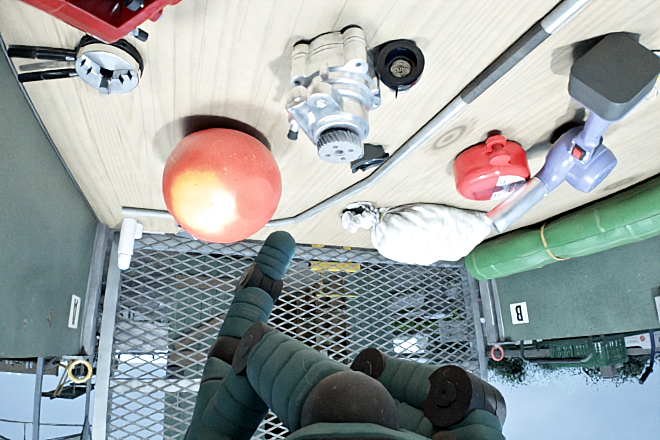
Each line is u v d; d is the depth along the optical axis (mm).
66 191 569
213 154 401
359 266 2439
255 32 331
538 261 904
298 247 1042
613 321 812
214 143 408
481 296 1226
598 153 439
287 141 516
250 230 451
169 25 315
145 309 7960
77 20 202
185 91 405
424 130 482
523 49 335
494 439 76
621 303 799
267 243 165
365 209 747
